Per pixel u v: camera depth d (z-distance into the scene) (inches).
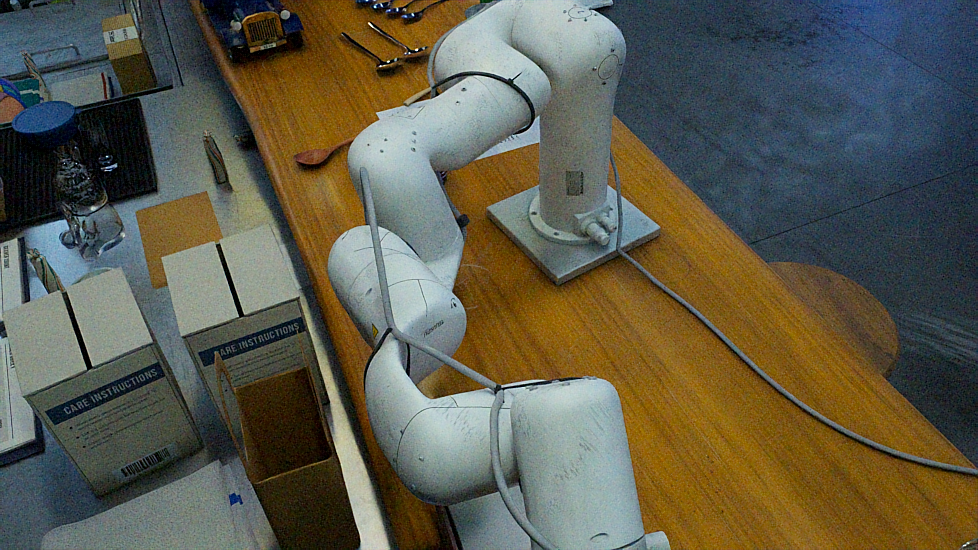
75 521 40.08
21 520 40.22
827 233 107.33
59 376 35.81
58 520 40.15
